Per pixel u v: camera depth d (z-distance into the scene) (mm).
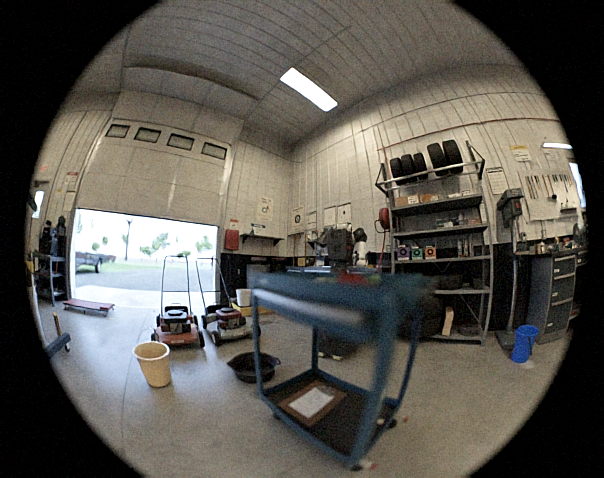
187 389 683
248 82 2234
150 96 1471
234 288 3146
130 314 1482
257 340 729
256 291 662
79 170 820
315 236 3223
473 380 534
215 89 2013
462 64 863
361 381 971
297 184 4062
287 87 2472
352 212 2846
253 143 3626
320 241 1825
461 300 1458
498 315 1014
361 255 1545
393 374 983
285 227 4145
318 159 3586
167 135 2137
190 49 1068
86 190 1033
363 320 319
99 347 512
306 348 1587
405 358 1179
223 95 2208
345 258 1607
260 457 323
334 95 2646
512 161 857
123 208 1671
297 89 2225
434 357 1051
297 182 4072
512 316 747
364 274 806
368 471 216
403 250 1807
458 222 1421
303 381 858
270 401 649
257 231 3599
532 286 632
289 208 4187
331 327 409
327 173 3350
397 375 957
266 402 623
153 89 1388
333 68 1981
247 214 3476
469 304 1366
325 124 3481
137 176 1820
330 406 617
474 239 1411
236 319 1707
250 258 3458
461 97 1212
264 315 2709
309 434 399
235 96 2302
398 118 2175
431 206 1675
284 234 4108
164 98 1708
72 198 791
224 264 3051
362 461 250
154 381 558
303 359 1358
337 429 450
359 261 1559
